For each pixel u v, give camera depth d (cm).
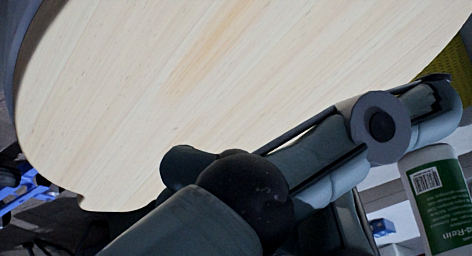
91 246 330.1
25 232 291.9
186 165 17.1
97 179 35.5
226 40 25.8
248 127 33.5
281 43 26.8
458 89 54.2
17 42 25.5
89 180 35.4
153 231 11.6
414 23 27.5
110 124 30.1
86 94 27.2
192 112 30.7
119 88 27.3
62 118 28.6
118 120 29.9
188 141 33.5
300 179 12.9
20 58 25.3
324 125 13.8
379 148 13.6
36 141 30.0
